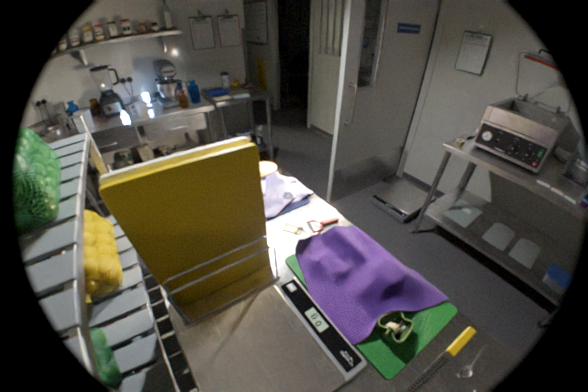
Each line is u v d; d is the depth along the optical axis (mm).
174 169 441
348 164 2232
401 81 2021
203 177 485
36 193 389
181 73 2374
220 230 588
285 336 547
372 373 538
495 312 1482
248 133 2951
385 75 1873
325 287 714
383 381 522
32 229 385
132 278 734
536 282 1362
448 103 2060
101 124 1808
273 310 599
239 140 531
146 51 2088
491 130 1378
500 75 1637
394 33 1684
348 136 2020
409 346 576
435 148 2329
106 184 392
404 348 573
